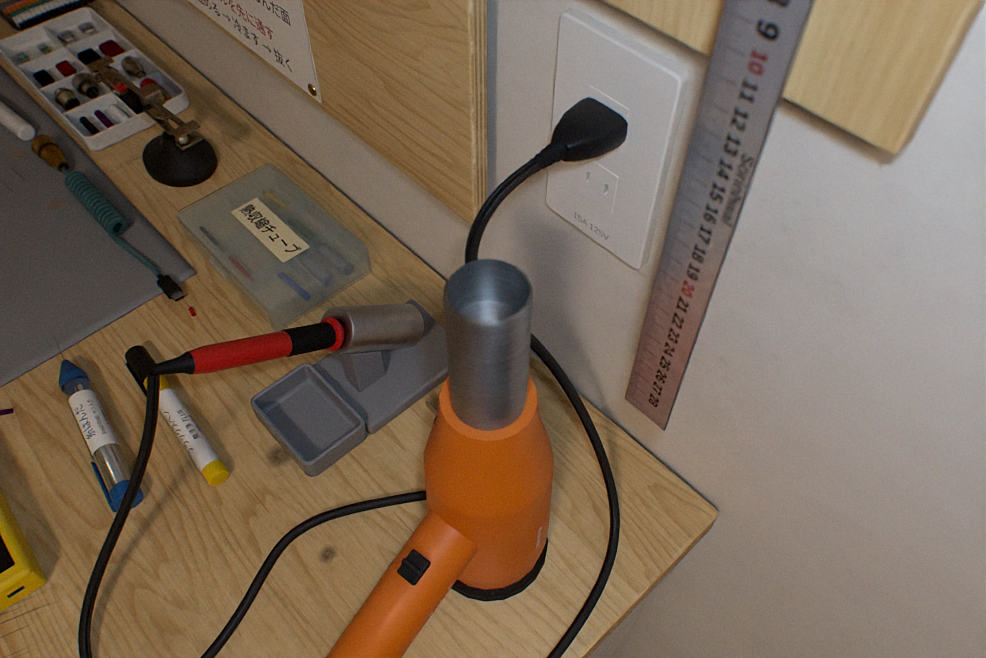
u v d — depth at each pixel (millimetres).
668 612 662
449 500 380
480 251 557
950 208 277
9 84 762
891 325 324
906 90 234
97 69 644
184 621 457
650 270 424
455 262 596
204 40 733
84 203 644
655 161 364
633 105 354
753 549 504
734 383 424
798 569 478
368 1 428
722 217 271
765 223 345
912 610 417
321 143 661
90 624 447
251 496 505
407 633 395
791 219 333
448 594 467
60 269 619
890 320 323
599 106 365
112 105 728
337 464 519
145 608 462
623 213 402
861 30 235
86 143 696
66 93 726
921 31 222
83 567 477
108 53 776
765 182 332
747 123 241
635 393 378
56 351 571
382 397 534
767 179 331
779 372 392
